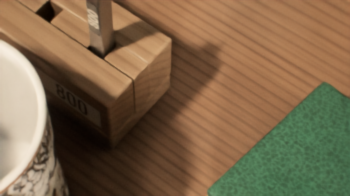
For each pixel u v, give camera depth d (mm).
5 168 372
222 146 386
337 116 368
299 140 361
